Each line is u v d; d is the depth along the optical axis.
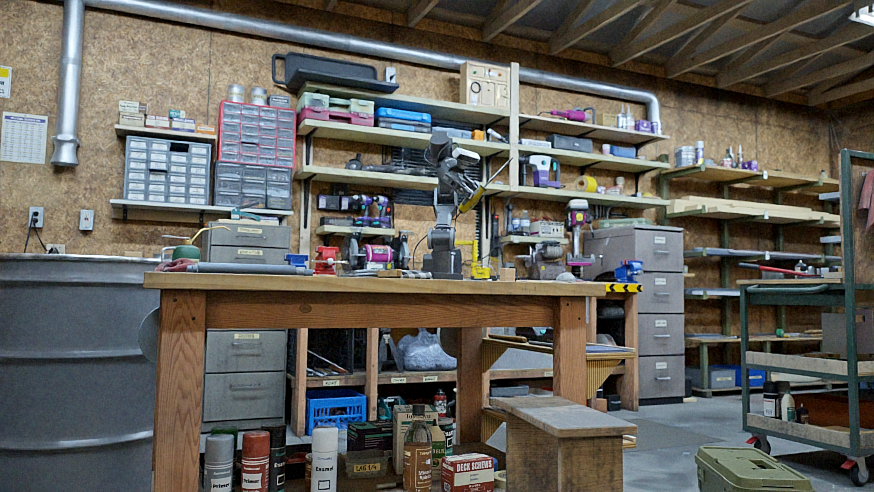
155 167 3.703
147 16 3.938
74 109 3.645
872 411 2.949
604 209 5.227
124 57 3.870
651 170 5.261
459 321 1.716
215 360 3.446
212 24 3.998
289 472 1.847
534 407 1.509
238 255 3.529
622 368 4.389
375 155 4.484
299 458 1.926
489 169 4.822
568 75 5.205
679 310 4.714
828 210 6.295
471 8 4.784
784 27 4.579
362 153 4.446
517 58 5.015
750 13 5.195
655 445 3.311
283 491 1.632
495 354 2.435
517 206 4.929
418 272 1.741
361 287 1.530
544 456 1.619
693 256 5.127
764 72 5.460
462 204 1.879
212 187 3.999
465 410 2.358
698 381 5.110
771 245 6.036
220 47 4.103
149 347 2.010
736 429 3.768
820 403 3.014
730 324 5.659
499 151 4.638
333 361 3.969
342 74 3.959
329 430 1.598
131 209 3.814
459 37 4.817
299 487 1.782
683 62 5.455
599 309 4.505
